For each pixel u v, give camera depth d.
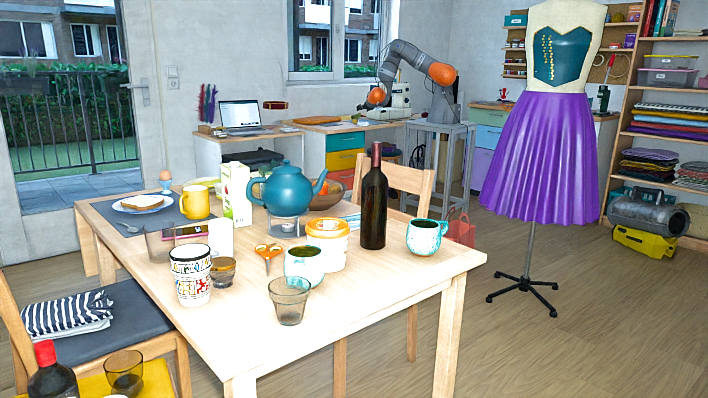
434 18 4.693
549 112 2.178
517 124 2.278
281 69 3.369
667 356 2.094
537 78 2.198
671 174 3.420
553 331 2.266
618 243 3.387
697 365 2.037
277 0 3.525
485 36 4.601
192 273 0.953
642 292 2.673
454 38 4.880
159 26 3.028
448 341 1.354
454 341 1.365
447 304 1.330
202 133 3.269
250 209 1.449
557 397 1.822
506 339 2.191
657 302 2.565
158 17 3.011
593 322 2.353
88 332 1.391
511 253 3.165
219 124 3.468
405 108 4.106
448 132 3.435
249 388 0.891
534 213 2.238
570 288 2.699
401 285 1.103
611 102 3.833
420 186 1.807
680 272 2.942
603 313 2.439
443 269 1.192
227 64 3.393
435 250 1.249
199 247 1.018
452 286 1.303
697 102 3.378
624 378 1.941
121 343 1.355
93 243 1.735
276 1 3.522
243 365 0.821
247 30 3.428
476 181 4.369
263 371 0.923
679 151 3.519
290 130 3.391
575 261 3.064
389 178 1.923
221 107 3.328
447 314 1.337
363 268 1.186
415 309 1.920
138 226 1.423
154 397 1.137
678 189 3.287
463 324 2.306
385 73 3.527
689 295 2.652
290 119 3.868
